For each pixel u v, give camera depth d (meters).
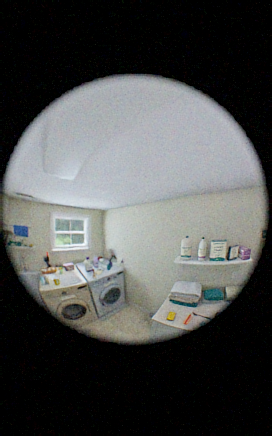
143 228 1.345
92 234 1.856
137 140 0.283
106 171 0.500
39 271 0.765
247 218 0.463
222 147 0.215
